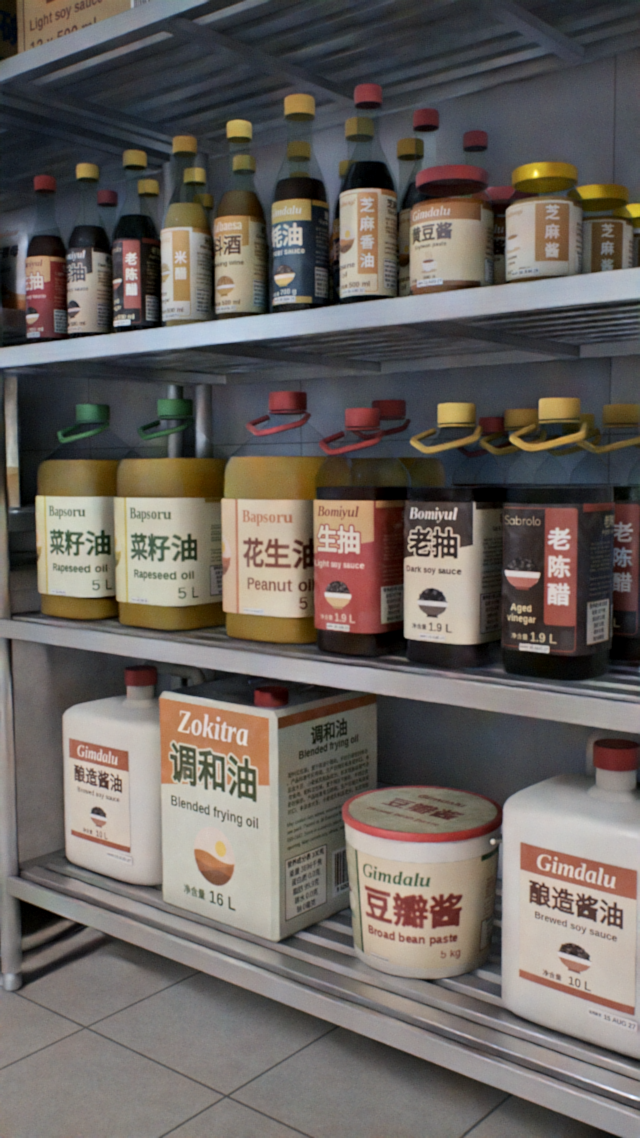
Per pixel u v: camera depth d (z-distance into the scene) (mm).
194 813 1604
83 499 1685
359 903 1454
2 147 2050
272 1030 1689
